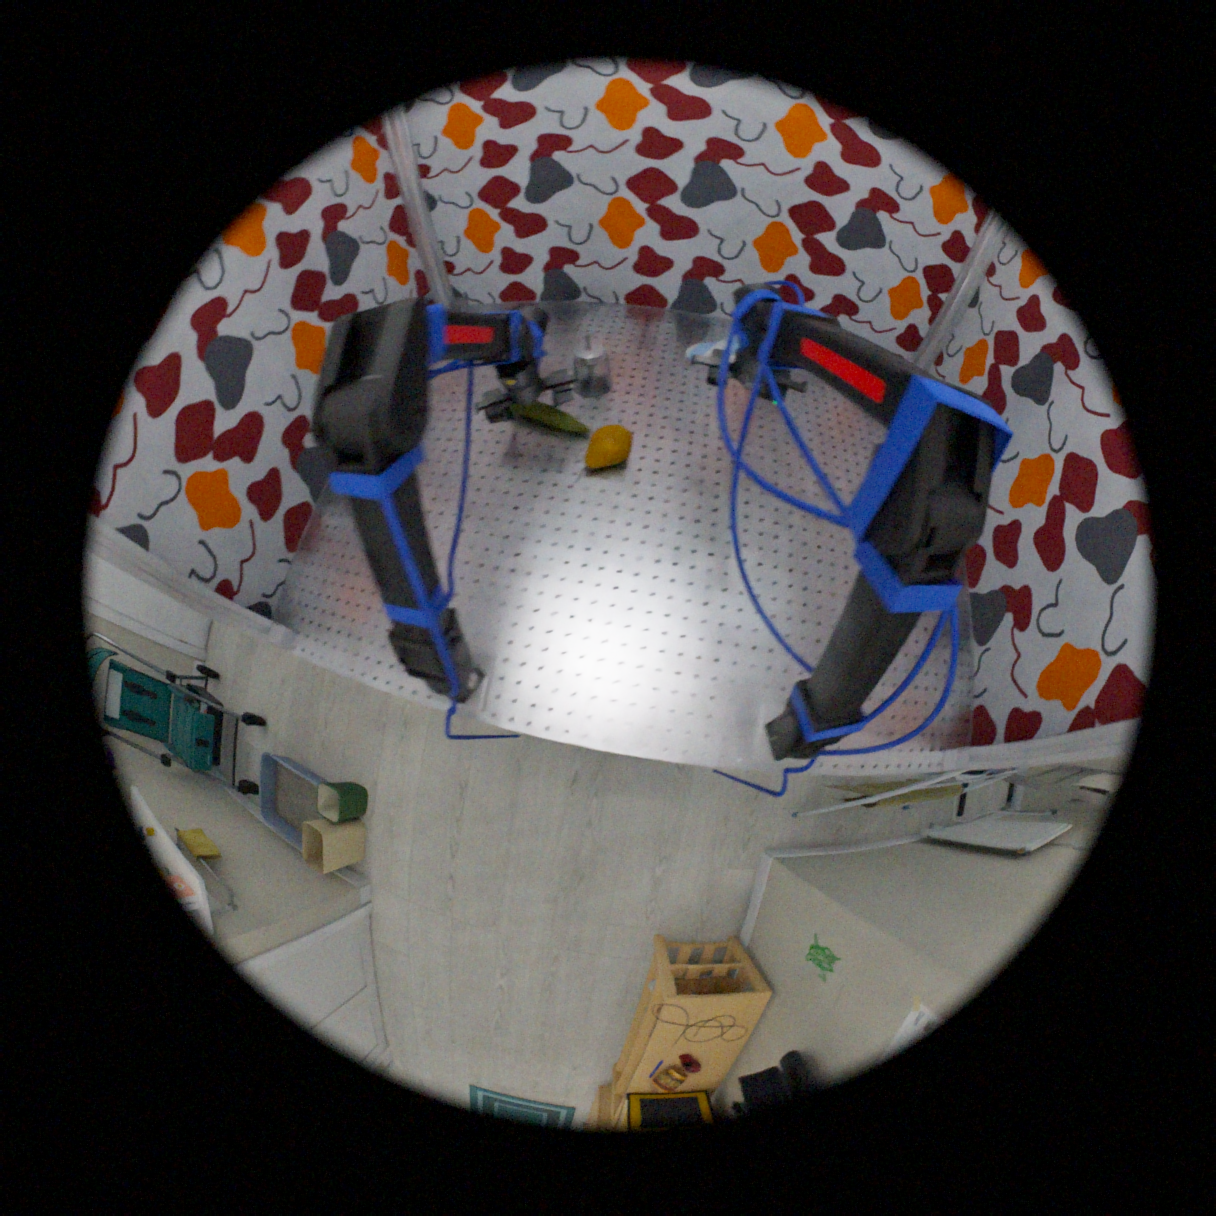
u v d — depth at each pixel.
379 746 1.307
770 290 0.351
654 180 0.455
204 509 0.338
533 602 0.558
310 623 0.547
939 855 0.818
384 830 1.192
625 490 0.616
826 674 0.331
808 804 1.242
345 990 0.647
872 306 0.603
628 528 0.595
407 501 0.287
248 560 0.463
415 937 1.025
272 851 0.880
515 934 1.073
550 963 1.028
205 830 0.641
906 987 0.267
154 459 0.205
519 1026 0.872
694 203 0.498
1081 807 0.563
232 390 0.321
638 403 0.683
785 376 0.487
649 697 0.515
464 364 0.411
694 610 0.554
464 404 0.689
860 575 0.268
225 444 0.348
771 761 0.472
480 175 0.434
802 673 0.524
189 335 0.179
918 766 0.467
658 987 0.812
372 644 0.535
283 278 0.301
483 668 0.514
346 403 0.209
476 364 0.438
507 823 1.233
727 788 1.277
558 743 1.334
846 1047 0.258
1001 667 0.434
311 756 1.270
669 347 0.741
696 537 0.599
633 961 1.038
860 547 0.261
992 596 0.486
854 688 0.307
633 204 0.524
